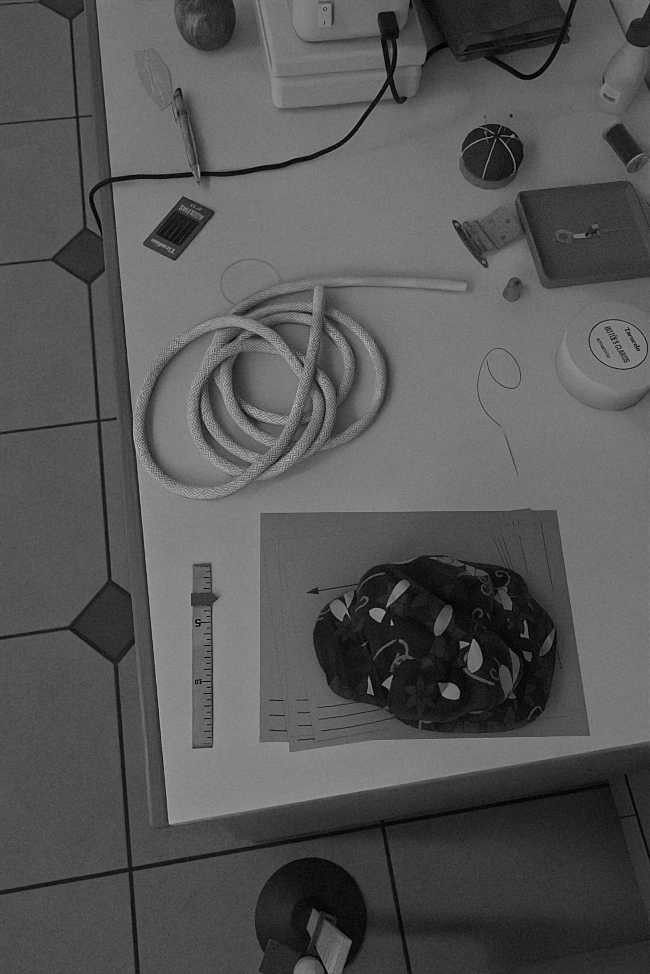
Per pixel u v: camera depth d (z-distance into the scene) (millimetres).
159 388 833
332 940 702
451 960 1315
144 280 884
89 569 1548
